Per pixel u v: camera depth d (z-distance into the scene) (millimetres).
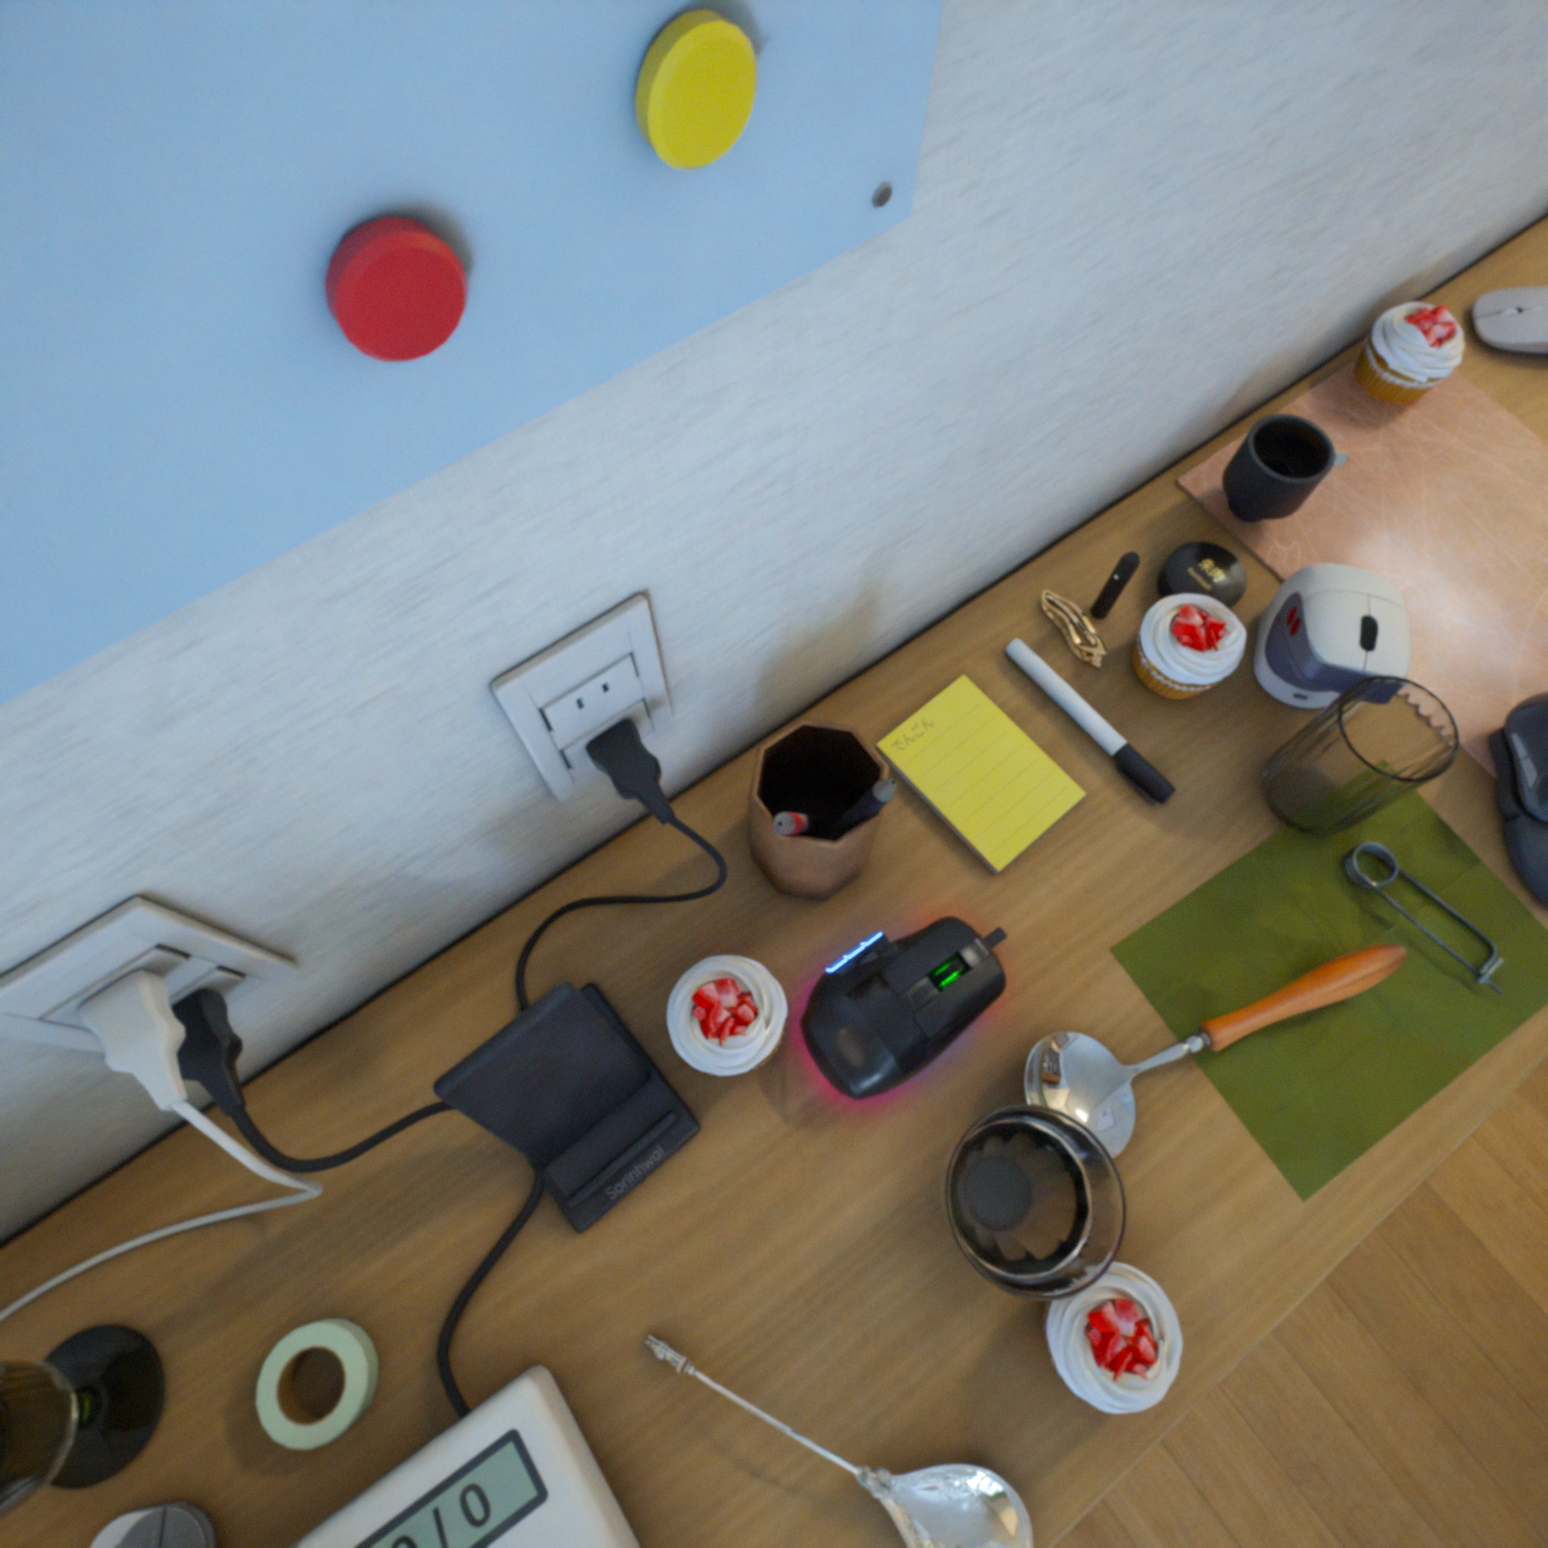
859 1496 471
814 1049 527
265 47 172
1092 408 543
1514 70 539
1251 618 659
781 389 353
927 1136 533
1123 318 479
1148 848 597
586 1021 459
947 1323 499
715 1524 466
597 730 458
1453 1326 1305
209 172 182
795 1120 535
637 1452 477
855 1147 530
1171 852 596
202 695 294
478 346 249
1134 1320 461
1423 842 599
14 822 287
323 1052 546
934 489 499
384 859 445
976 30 278
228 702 303
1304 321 650
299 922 442
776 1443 479
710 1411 483
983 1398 487
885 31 251
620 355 282
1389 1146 533
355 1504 433
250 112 178
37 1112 430
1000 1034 554
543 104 210
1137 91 345
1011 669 642
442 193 212
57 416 199
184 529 238
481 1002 558
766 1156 528
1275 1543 1213
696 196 255
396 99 192
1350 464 706
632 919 577
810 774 574
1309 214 520
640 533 369
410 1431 479
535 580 351
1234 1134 535
